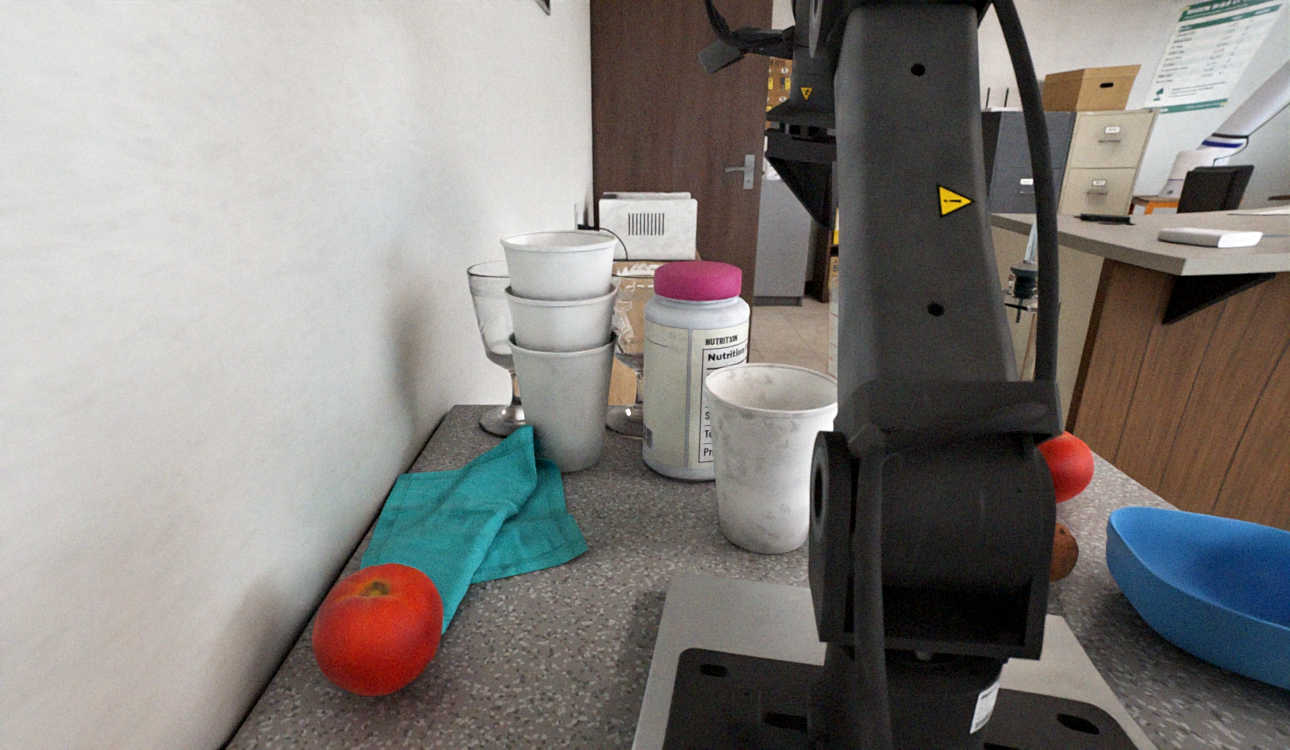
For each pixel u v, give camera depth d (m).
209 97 0.298
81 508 0.231
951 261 0.271
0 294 0.207
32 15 0.226
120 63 0.250
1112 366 1.735
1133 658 0.355
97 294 0.236
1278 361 1.727
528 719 0.318
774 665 0.315
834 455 0.244
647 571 0.425
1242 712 0.335
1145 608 0.360
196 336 0.291
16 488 0.212
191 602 0.287
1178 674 0.348
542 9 1.385
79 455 0.230
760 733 0.279
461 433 0.620
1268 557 0.401
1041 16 4.472
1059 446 0.473
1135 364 1.732
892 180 0.290
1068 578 0.416
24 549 0.215
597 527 0.472
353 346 0.459
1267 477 1.837
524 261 0.482
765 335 4.073
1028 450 0.229
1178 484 1.850
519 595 0.404
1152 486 1.853
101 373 0.238
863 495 0.207
